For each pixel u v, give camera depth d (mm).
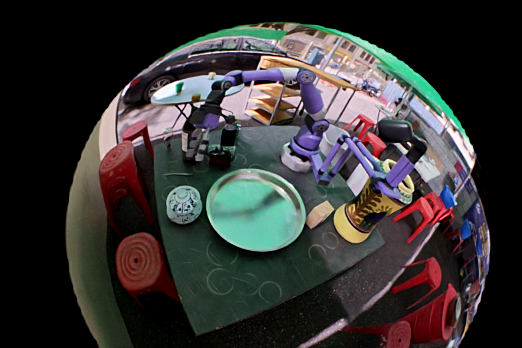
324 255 619
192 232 529
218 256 521
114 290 885
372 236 727
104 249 917
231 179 640
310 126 611
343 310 1340
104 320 496
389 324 928
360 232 626
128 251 681
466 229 1895
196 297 451
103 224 946
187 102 883
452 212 2193
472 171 1660
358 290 1456
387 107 7283
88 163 524
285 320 1199
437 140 2461
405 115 2933
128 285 613
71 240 328
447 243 2447
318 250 621
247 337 1079
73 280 243
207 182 623
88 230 639
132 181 820
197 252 508
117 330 615
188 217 537
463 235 2005
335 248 644
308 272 576
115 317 683
